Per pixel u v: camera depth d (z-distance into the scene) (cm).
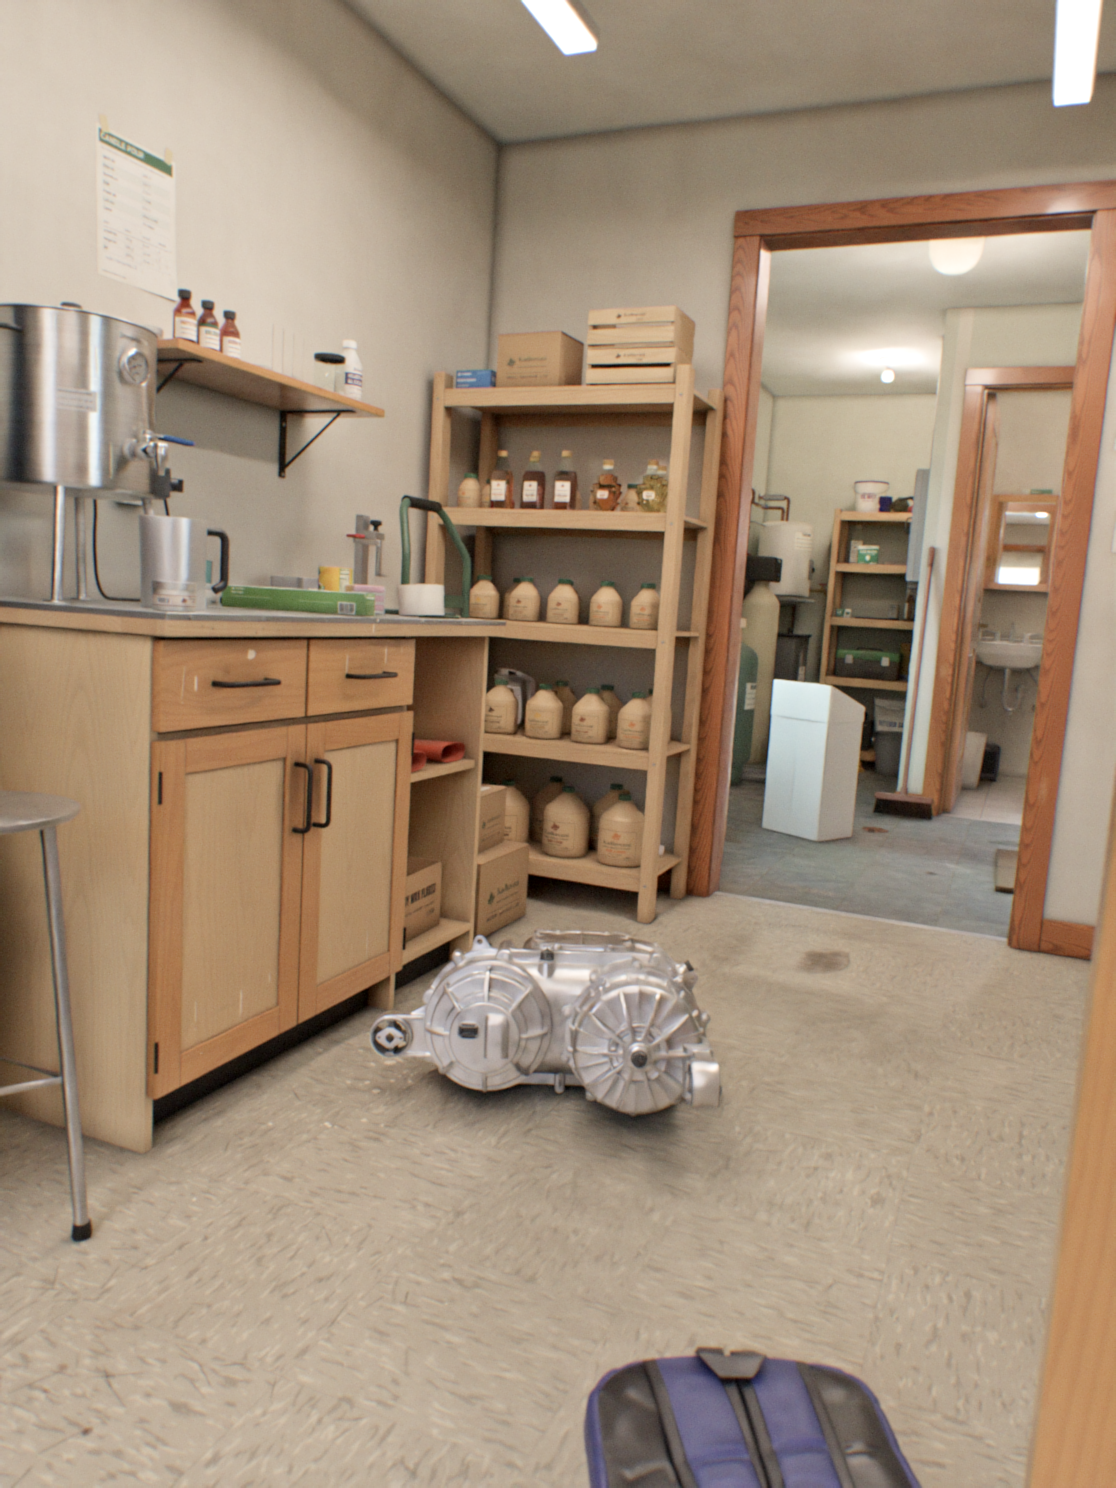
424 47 298.8
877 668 698.3
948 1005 267.4
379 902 230.6
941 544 523.7
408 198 314.2
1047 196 297.1
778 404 738.0
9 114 195.7
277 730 191.8
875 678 699.6
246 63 248.7
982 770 674.3
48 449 179.2
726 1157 185.6
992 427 521.8
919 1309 147.4
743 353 333.2
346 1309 140.2
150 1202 161.6
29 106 199.2
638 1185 174.8
